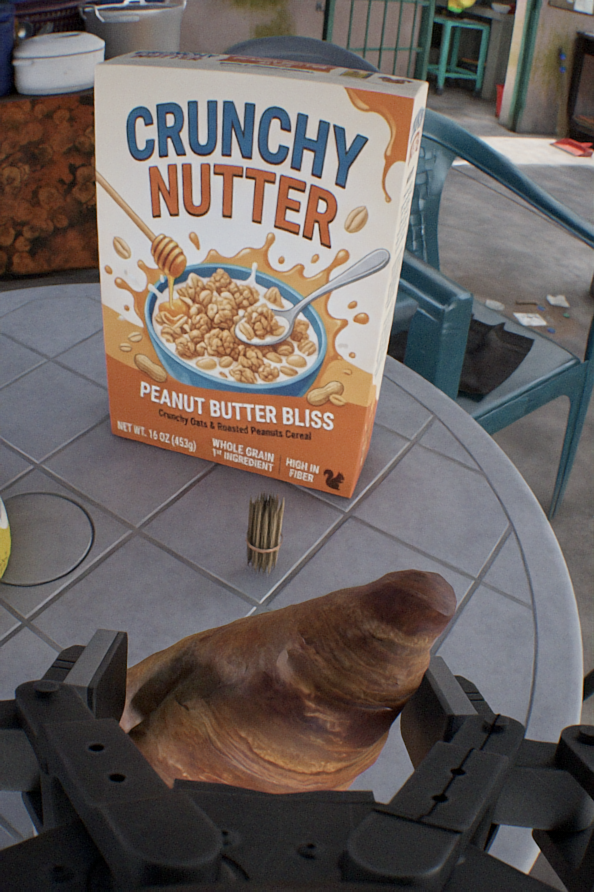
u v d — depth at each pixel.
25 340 0.702
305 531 0.528
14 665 0.418
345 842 0.088
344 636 0.142
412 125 0.379
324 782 0.147
